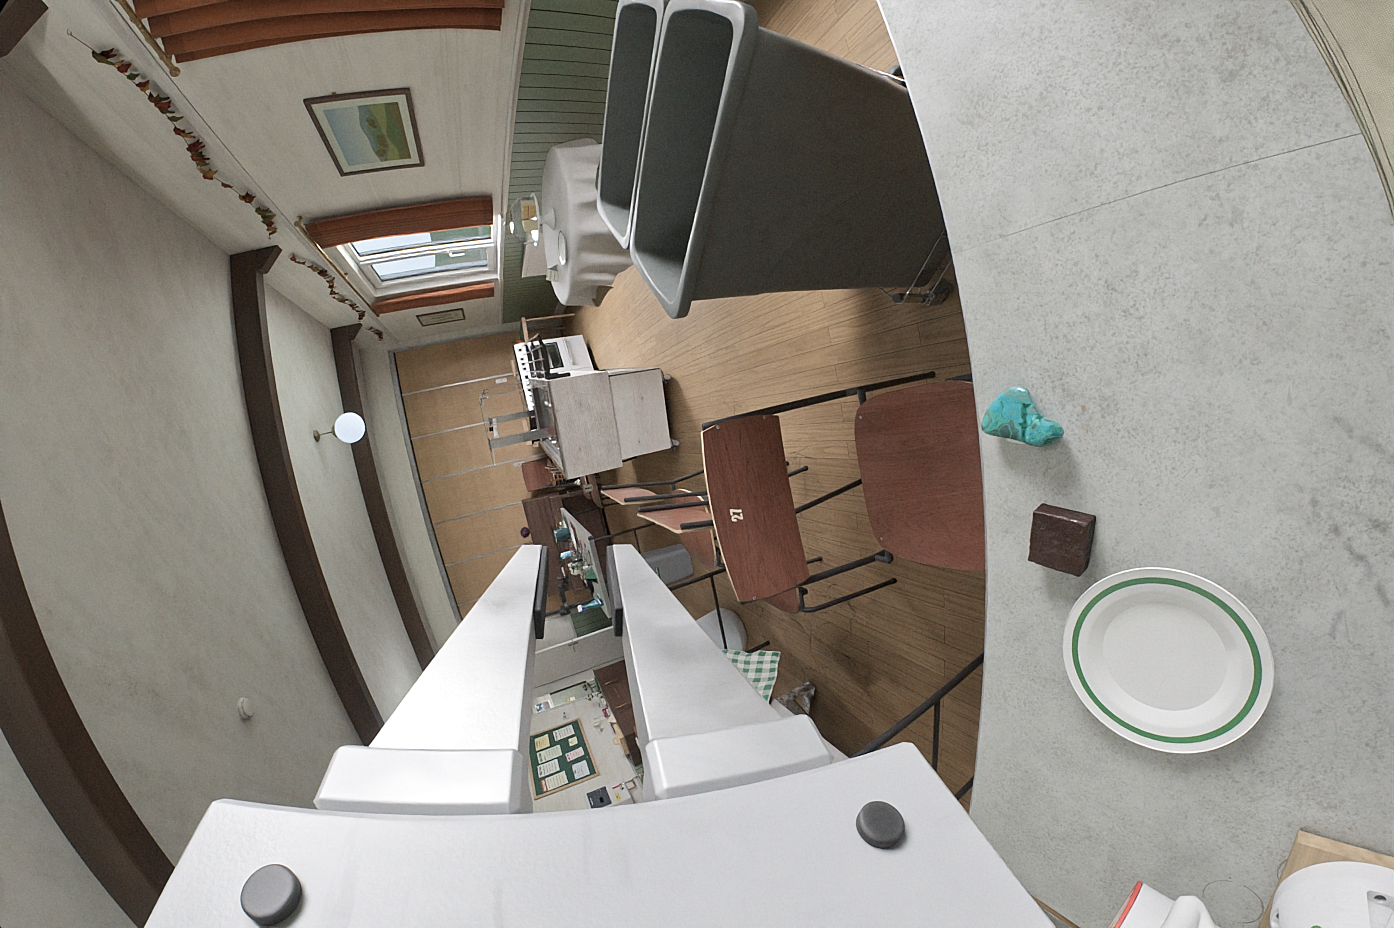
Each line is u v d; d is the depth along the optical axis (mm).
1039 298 350
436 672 72
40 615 606
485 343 5868
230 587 1694
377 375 5174
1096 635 348
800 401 997
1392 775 110
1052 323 346
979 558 777
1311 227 146
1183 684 273
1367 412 139
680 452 3226
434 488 5659
